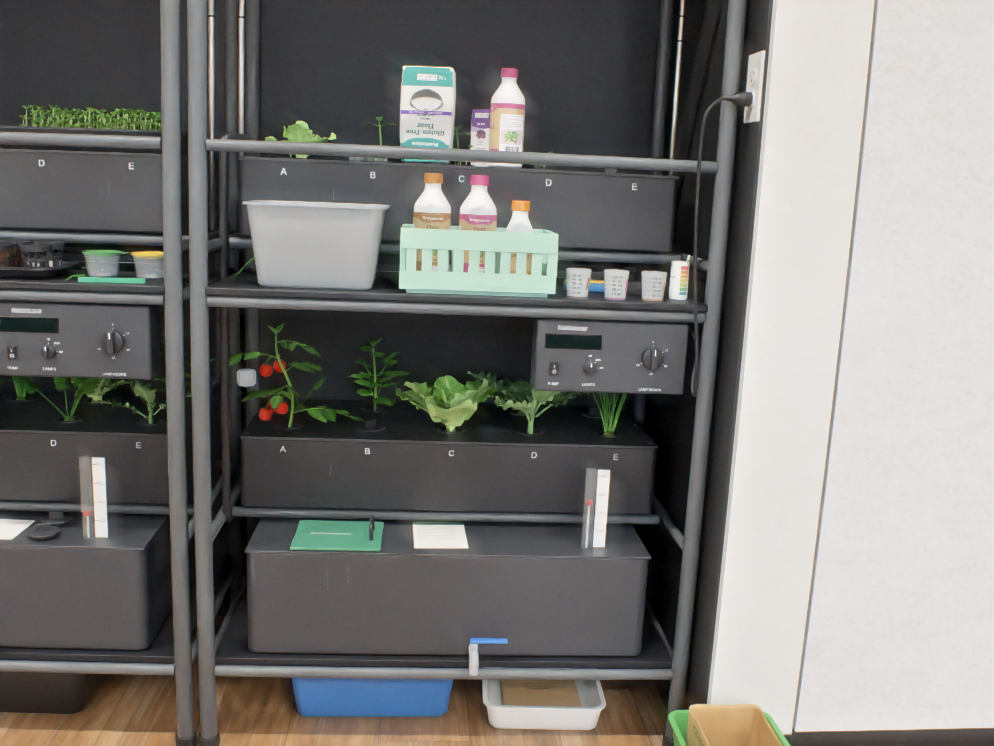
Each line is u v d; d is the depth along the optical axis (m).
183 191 1.859
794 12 1.540
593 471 1.987
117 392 2.241
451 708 2.032
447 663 1.861
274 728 1.924
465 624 1.864
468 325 2.266
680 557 1.998
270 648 1.847
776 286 1.629
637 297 1.807
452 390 2.066
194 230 1.648
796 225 1.610
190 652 1.813
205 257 1.666
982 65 1.577
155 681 2.078
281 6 2.097
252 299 1.684
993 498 1.735
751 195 1.624
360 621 1.848
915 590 1.761
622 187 1.876
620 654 1.899
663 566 2.134
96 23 2.077
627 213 1.887
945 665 1.797
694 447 1.796
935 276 1.644
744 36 1.677
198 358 1.692
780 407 1.672
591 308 1.733
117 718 1.927
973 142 1.602
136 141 1.617
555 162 1.673
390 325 2.254
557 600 1.866
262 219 1.670
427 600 1.848
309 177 1.832
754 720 1.729
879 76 1.570
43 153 1.790
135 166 1.806
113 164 1.802
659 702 2.091
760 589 1.738
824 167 1.594
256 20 2.084
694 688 1.864
